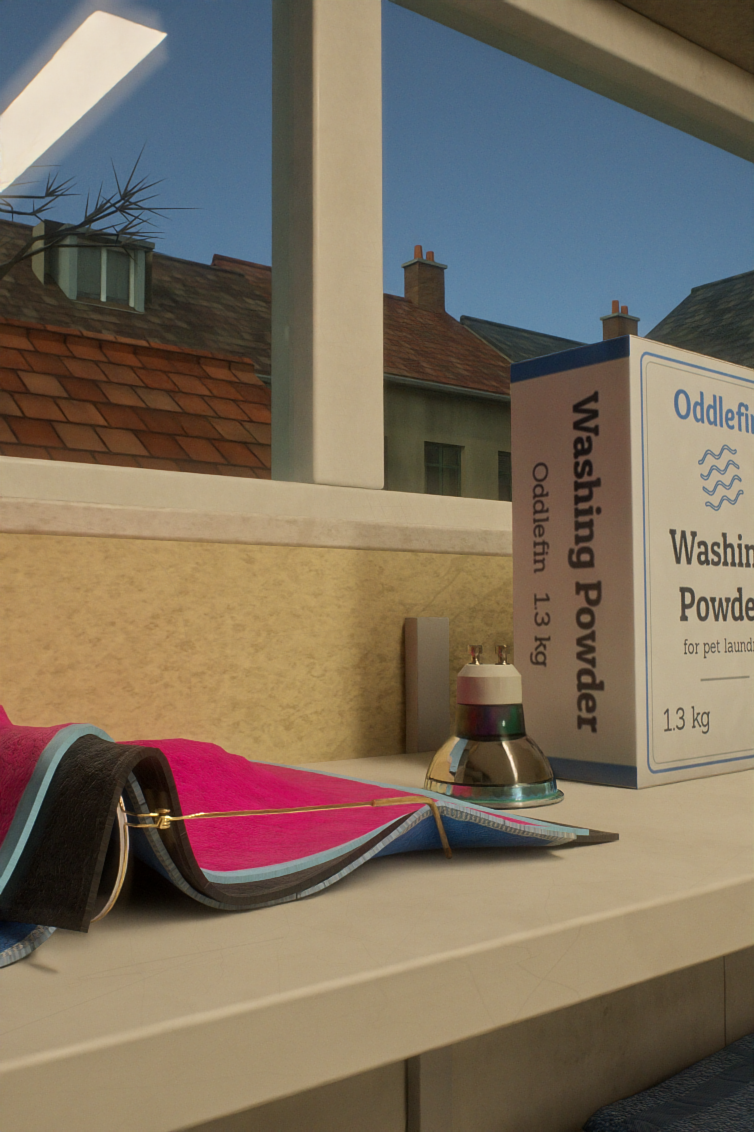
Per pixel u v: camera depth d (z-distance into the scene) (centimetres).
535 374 54.5
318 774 50.6
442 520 79.0
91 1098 19.6
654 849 36.2
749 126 107.6
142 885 31.6
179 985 22.8
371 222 76.3
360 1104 62.5
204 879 27.4
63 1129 19.3
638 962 29.1
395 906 29.1
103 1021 20.7
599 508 51.2
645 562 50.3
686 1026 81.2
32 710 51.8
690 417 53.2
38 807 26.0
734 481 55.6
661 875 32.5
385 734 64.8
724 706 54.1
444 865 34.1
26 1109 18.9
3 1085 18.7
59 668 52.7
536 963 26.7
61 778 26.3
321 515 72.4
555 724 52.9
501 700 46.0
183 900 29.9
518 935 26.5
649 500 50.7
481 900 29.7
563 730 52.5
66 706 52.9
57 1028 20.4
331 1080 22.9
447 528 68.6
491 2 85.9
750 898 32.4
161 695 56.0
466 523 80.5
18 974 23.5
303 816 39.0
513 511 55.4
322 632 62.4
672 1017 80.2
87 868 24.3
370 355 75.7
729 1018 84.5
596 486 51.4
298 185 75.1
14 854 25.5
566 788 49.8
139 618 55.4
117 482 63.6
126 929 27.0
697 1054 81.8
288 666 60.8
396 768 57.1
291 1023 22.3
